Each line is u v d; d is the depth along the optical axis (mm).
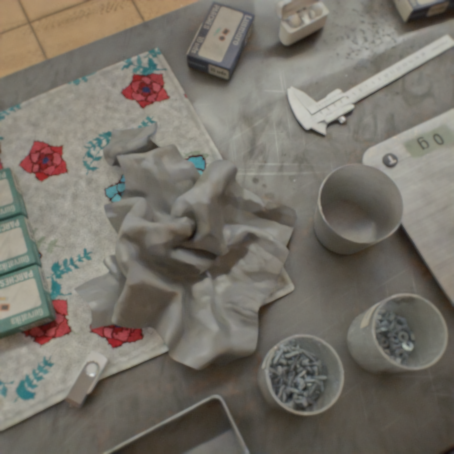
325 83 634
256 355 527
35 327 526
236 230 539
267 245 531
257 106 621
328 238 527
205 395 513
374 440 503
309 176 593
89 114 608
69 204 571
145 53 637
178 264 507
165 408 508
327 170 596
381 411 512
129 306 487
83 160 588
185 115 610
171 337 500
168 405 509
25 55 1651
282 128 612
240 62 641
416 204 565
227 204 549
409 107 625
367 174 528
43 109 608
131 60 633
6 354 517
